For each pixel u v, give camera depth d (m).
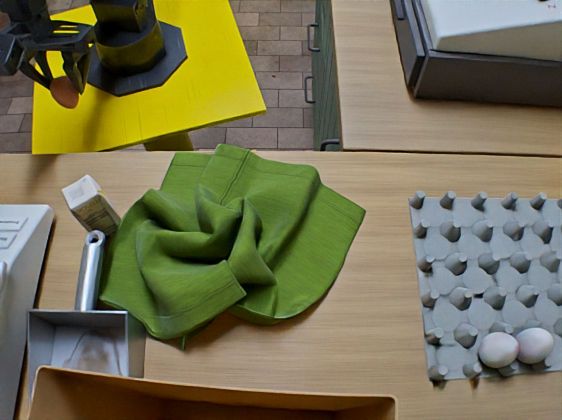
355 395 0.221
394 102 0.696
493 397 0.492
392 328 0.533
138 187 0.619
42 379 0.225
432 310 0.539
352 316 0.539
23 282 0.500
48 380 0.231
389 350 0.520
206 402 0.481
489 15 0.579
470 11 0.592
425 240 0.578
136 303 0.537
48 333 0.500
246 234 0.508
